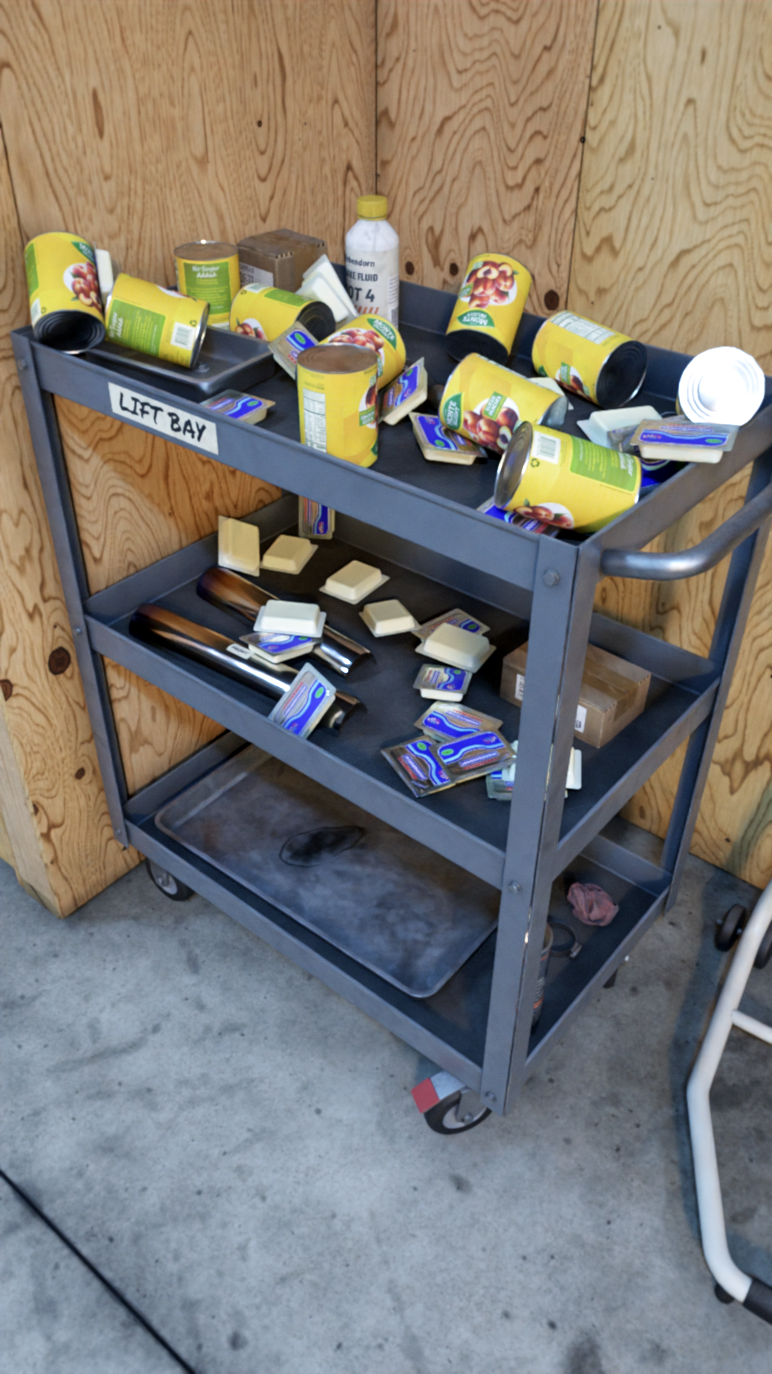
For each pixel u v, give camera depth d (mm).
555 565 843
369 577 1540
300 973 1626
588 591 866
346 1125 1431
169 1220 1330
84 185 1219
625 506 893
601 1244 1310
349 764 1171
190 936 1680
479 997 1436
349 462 948
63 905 1679
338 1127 1429
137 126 1242
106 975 1621
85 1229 1321
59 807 1585
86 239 1248
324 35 1402
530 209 1445
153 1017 1562
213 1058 1510
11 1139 1413
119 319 1183
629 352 1136
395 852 1640
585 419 1147
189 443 1083
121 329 1190
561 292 1473
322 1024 1555
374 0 1444
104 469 1402
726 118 1233
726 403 1005
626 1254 1301
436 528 917
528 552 864
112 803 1610
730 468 1033
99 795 1643
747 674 1571
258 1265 1288
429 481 1030
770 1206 1348
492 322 1192
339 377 980
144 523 1494
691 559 828
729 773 1678
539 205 1434
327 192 1516
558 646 882
